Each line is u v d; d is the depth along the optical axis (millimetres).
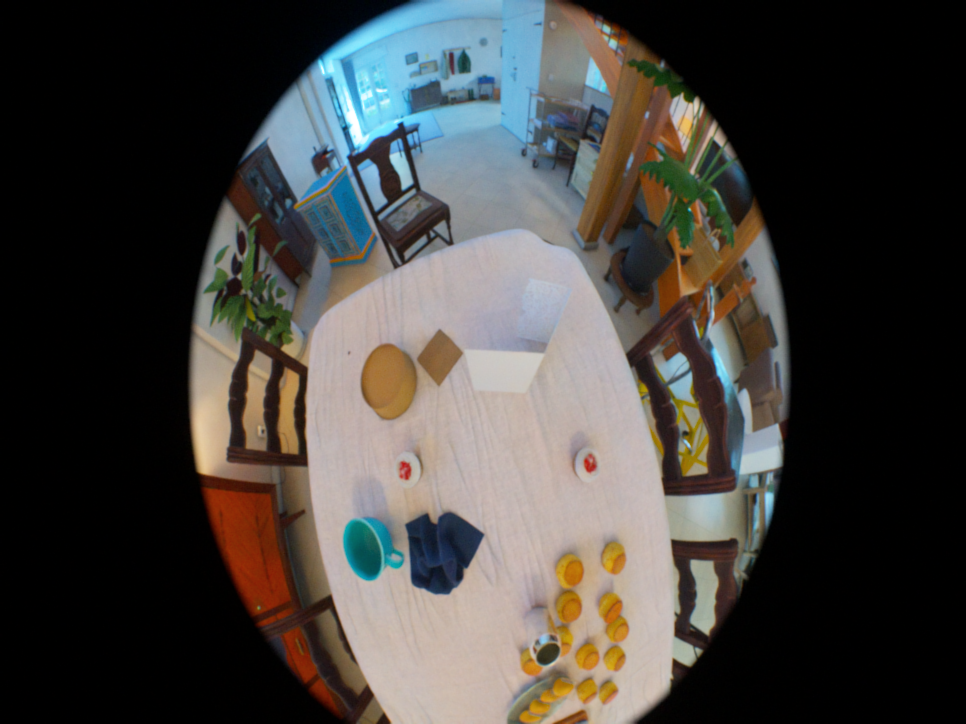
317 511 346
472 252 557
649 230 950
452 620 311
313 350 476
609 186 1051
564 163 2205
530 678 251
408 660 263
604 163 953
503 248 564
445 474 409
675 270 981
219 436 425
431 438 430
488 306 520
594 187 1164
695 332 310
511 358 306
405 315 518
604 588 317
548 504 387
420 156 2345
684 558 304
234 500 352
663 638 209
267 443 410
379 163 855
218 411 446
